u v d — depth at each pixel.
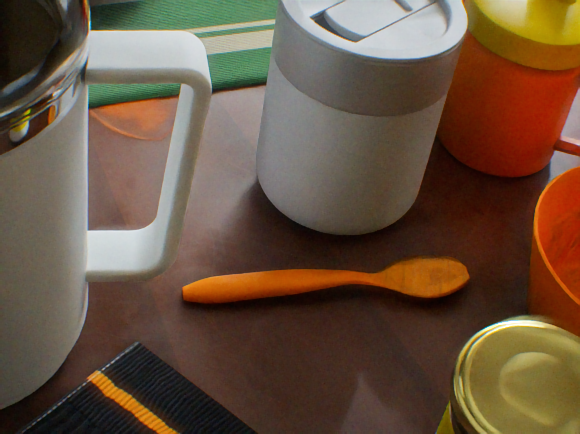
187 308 0.472
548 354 0.388
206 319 0.470
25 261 0.366
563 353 0.389
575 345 0.392
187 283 0.483
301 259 0.503
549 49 0.503
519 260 0.523
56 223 0.372
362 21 0.456
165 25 0.618
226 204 0.522
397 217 0.512
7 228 0.348
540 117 0.535
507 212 0.547
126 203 0.513
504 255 0.524
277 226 0.516
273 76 0.476
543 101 0.527
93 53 0.363
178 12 0.629
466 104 0.544
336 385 0.454
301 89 0.457
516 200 0.555
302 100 0.461
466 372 0.376
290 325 0.474
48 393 0.429
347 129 0.460
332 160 0.473
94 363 0.444
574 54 0.509
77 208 0.387
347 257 0.508
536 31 0.503
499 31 0.506
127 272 0.432
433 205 0.543
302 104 0.462
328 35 0.438
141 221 0.506
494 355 0.384
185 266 0.490
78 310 0.427
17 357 0.397
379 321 0.483
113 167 0.530
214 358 0.455
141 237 0.445
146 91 0.573
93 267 0.430
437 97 0.464
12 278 0.366
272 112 0.484
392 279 0.496
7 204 0.341
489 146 0.550
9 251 0.356
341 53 0.434
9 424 0.416
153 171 0.532
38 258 0.372
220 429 0.425
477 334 0.391
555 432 0.363
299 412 0.441
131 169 0.530
